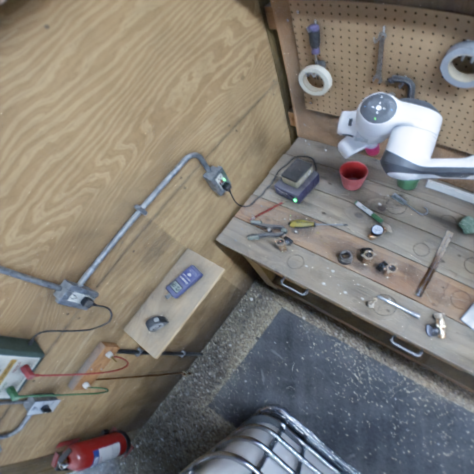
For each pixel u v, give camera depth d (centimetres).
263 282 198.7
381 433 138.1
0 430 78.1
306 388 161.4
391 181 106.7
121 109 63.8
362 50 70.4
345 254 100.3
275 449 102.9
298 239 108.2
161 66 65.1
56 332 81.7
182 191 96.5
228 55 79.2
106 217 77.1
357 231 102.5
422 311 84.4
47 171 57.7
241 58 83.9
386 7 54.8
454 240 90.0
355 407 148.7
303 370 166.5
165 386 171.9
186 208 102.8
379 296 89.6
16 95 44.7
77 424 114.3
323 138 121.0
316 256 103.3
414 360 134.8
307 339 173.8
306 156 123.3
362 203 106.5
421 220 96.7
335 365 162.3
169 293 107.5
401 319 85.5
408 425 135.5
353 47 71.1
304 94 100.3
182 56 67.9
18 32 38.5
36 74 45.3
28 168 54.0
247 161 117.9
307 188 110.7
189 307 104.0
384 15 57.1
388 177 107.9
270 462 89.6
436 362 127.1
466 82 55.6
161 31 59.3
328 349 167.5
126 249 89.4
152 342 102.3
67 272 75.3
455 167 44.6
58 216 65.3
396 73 70.9
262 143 119.7
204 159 93.9
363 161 114.4
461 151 82.5
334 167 117.3
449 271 86.6
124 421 151.2
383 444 135.1
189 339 163.6
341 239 103.1
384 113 48.9
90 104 57.3
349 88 86.1
